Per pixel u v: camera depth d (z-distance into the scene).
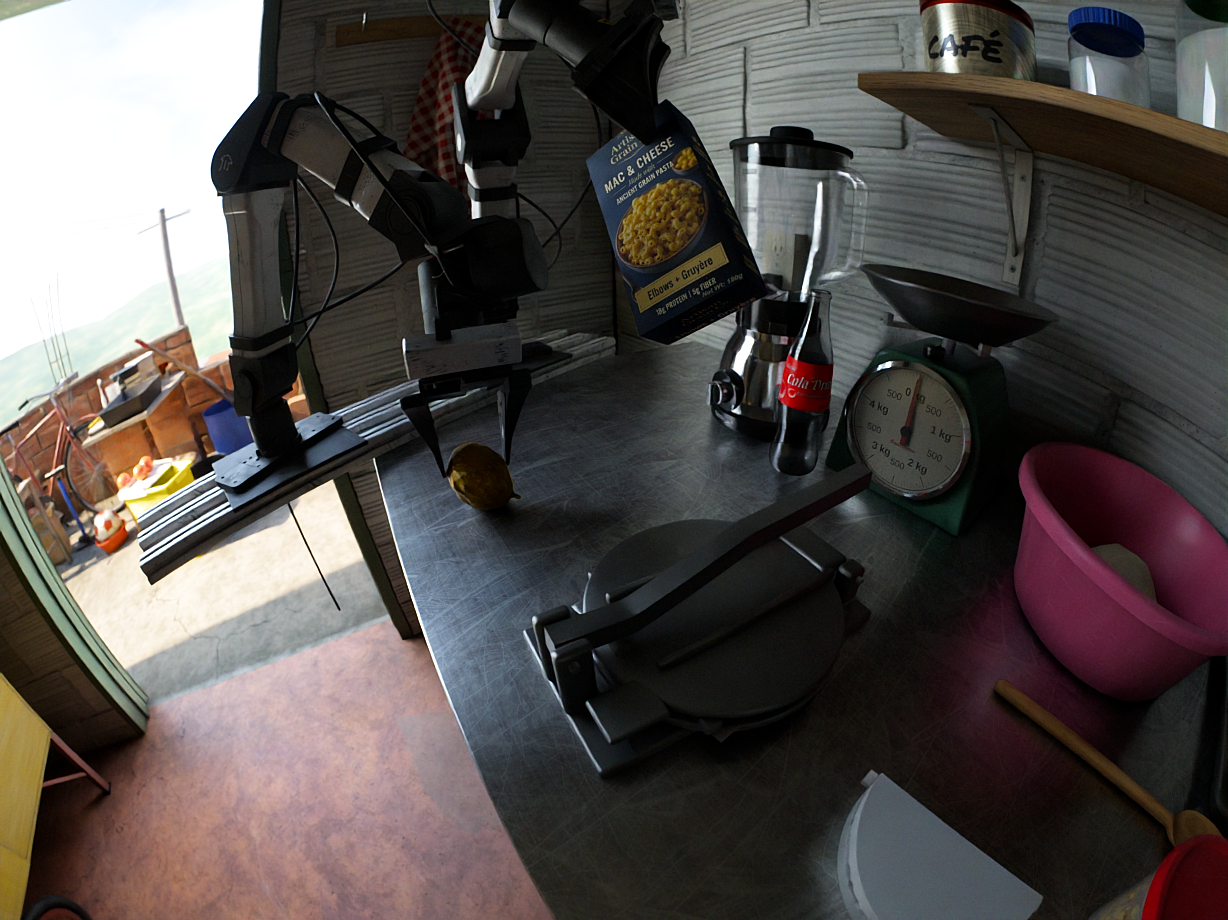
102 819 0.591
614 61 0.306
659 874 0.208
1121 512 0.356
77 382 1.690
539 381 0.809
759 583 0.339
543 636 0.279
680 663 0.283
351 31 0.559
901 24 0.378
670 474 0.548
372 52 0.624
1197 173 0.127
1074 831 0.172
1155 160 0.163
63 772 0.629
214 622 1.369
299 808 0.879
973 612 0.350
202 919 0.520
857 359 0.697
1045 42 0.232
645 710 0.257
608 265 1.196
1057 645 0.285
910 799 0.199
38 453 1.584
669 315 0.363
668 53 0.354
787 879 0.200
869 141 0.524
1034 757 0.229
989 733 0.254
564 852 0.219
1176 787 0.153
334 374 0.944
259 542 1.785
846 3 0.416
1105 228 0.306
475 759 0.266
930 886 0.158
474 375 0.384
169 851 0.635
